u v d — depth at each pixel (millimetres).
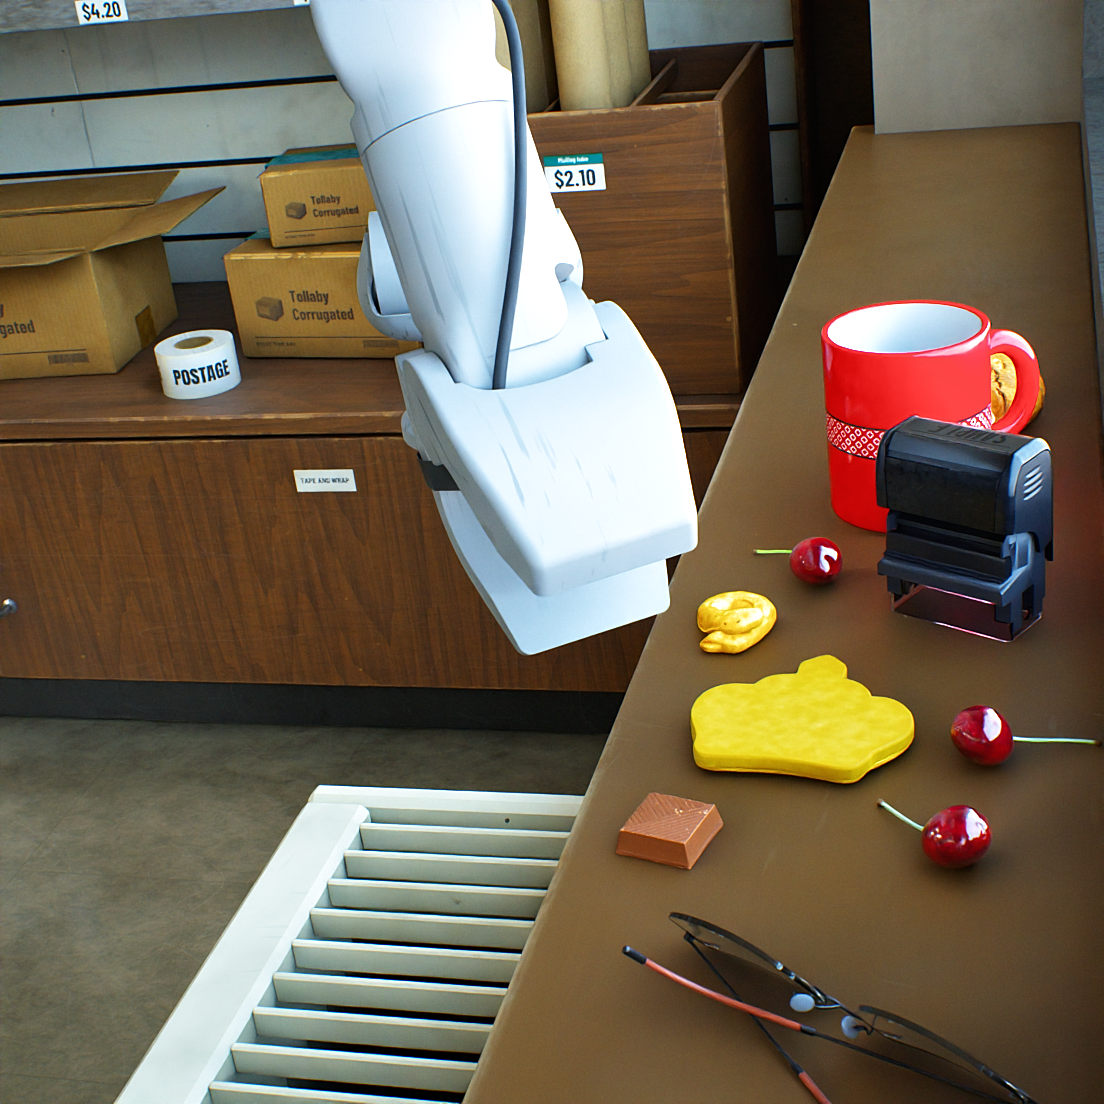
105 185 2324
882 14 1574
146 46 2326
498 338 636
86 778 2123
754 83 1899
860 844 641
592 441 617
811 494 921
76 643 2144
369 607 2016
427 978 802
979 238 1291
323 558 2002
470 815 847
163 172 2332
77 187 2333
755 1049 551
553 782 1993
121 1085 1620
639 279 1792
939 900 606
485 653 2005
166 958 1784
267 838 1959
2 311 2119
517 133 651
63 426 2007
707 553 872
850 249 1305
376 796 861
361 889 801
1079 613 774
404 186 653
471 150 647
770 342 1141
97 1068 1645
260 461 1966
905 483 758
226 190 2389
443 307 650
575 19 1725
